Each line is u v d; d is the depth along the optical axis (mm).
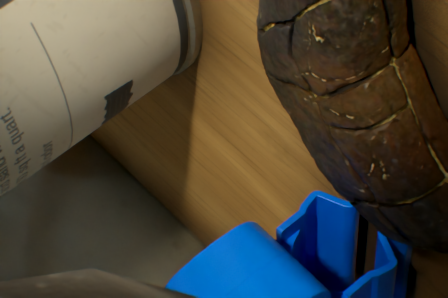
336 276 397
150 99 467
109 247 523
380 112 295
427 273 372
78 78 370
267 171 421
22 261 522
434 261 364
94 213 533
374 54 288
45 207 536
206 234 507
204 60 408
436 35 295
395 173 302
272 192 428
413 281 382
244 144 423
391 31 288
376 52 288
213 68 406
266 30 305
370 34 283
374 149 300
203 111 434
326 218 373
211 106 426
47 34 358
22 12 353
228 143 433
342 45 283
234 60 390
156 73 397
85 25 364
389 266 353
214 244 338
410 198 305
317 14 281
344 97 295
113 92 385
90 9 363
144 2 373
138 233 526
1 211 537
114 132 522
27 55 356
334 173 316
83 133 393
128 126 504
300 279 333
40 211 535
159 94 457
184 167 481
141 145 505
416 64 299
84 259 521
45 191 541
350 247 382
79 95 374
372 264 398
